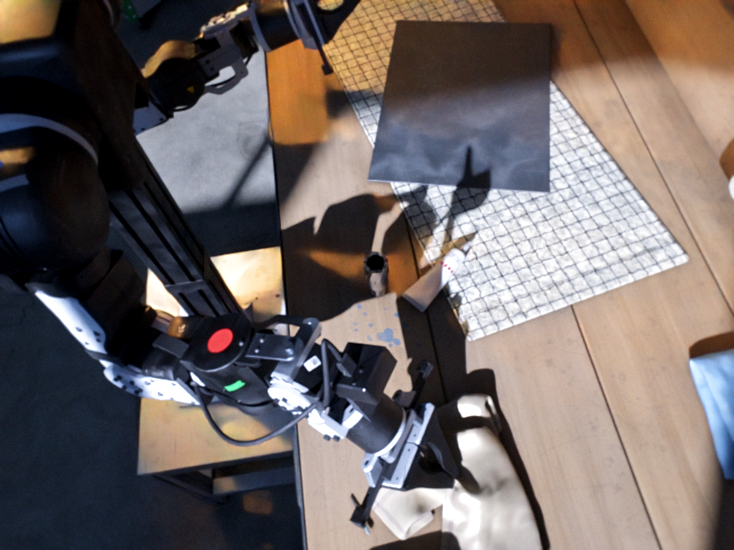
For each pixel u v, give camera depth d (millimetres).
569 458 608
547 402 639
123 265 529
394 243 758
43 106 466
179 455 1056
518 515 577
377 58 924
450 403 638
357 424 515
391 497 599
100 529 1457
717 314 670
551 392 644
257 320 1164
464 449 600
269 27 749
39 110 462
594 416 627
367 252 755
